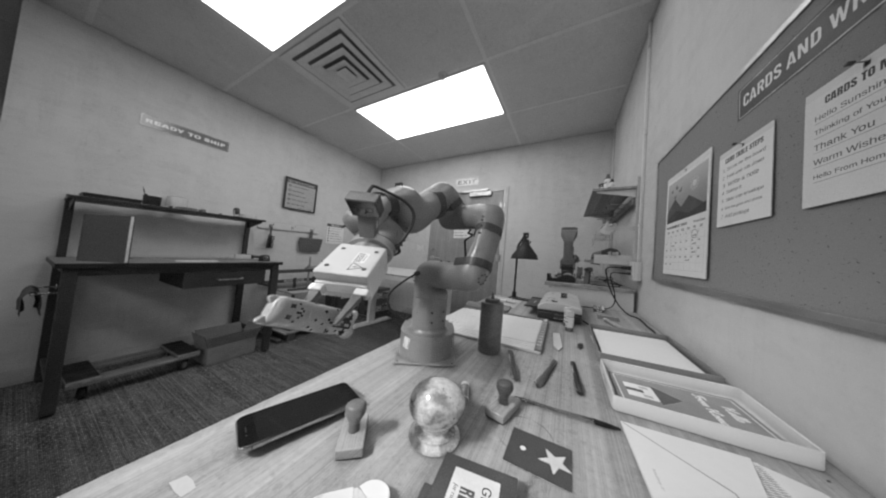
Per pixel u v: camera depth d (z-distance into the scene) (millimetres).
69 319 1049
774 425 336
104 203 1343
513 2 1127
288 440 278
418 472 246
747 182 447
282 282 2312
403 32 1310
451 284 467
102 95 1413
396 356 505
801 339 345
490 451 277
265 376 1427
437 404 270
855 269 275
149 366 1303
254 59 1555
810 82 342
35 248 1261
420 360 478
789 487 249
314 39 1376
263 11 1225
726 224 498
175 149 1684
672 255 740
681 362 536
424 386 292
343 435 273
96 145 1405
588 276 1298
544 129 2216
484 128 2252
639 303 1101
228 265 1515
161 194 1638
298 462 250
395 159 3122
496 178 2650
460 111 1992
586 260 1769
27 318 1253
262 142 2151
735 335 477
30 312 1259
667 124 901
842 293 286
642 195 1135
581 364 522
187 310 1783
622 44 1314
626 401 359
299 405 319
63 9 1277
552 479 244
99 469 805
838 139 297
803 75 353
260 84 1795
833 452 296
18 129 1206
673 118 849
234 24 1305
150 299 1621
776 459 286
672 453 282
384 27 1286
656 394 403
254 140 2096
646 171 1122
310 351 1800
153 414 1071
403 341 504
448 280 469
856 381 278
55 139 1293
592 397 397
